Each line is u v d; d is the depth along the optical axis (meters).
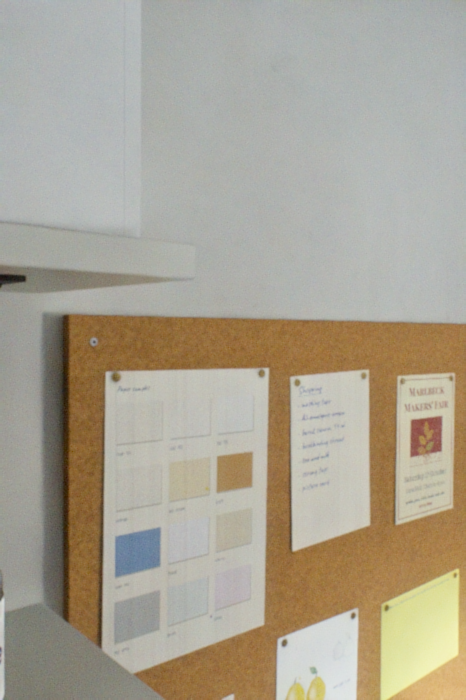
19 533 0.566
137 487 0.626
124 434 0.615
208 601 0.687
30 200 0.346
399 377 0.900
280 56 0.750
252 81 0.724
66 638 0.511
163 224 0.653
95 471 0.598
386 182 0.888
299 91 0.772
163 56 0.646
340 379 0.818
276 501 0.752
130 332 0.617
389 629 0.904
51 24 0.351
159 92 0.644
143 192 0.636
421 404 0.936
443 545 0.989
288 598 0.771
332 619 0.824
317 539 0.797
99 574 0.604
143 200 0.637
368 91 0.856
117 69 0.379
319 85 0.795
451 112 0.987
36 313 0.569
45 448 0.579
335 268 0.825
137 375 0.623
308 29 0.779
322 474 0.800
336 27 0.811
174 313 0.665
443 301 0.990
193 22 0.668
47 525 0.583
